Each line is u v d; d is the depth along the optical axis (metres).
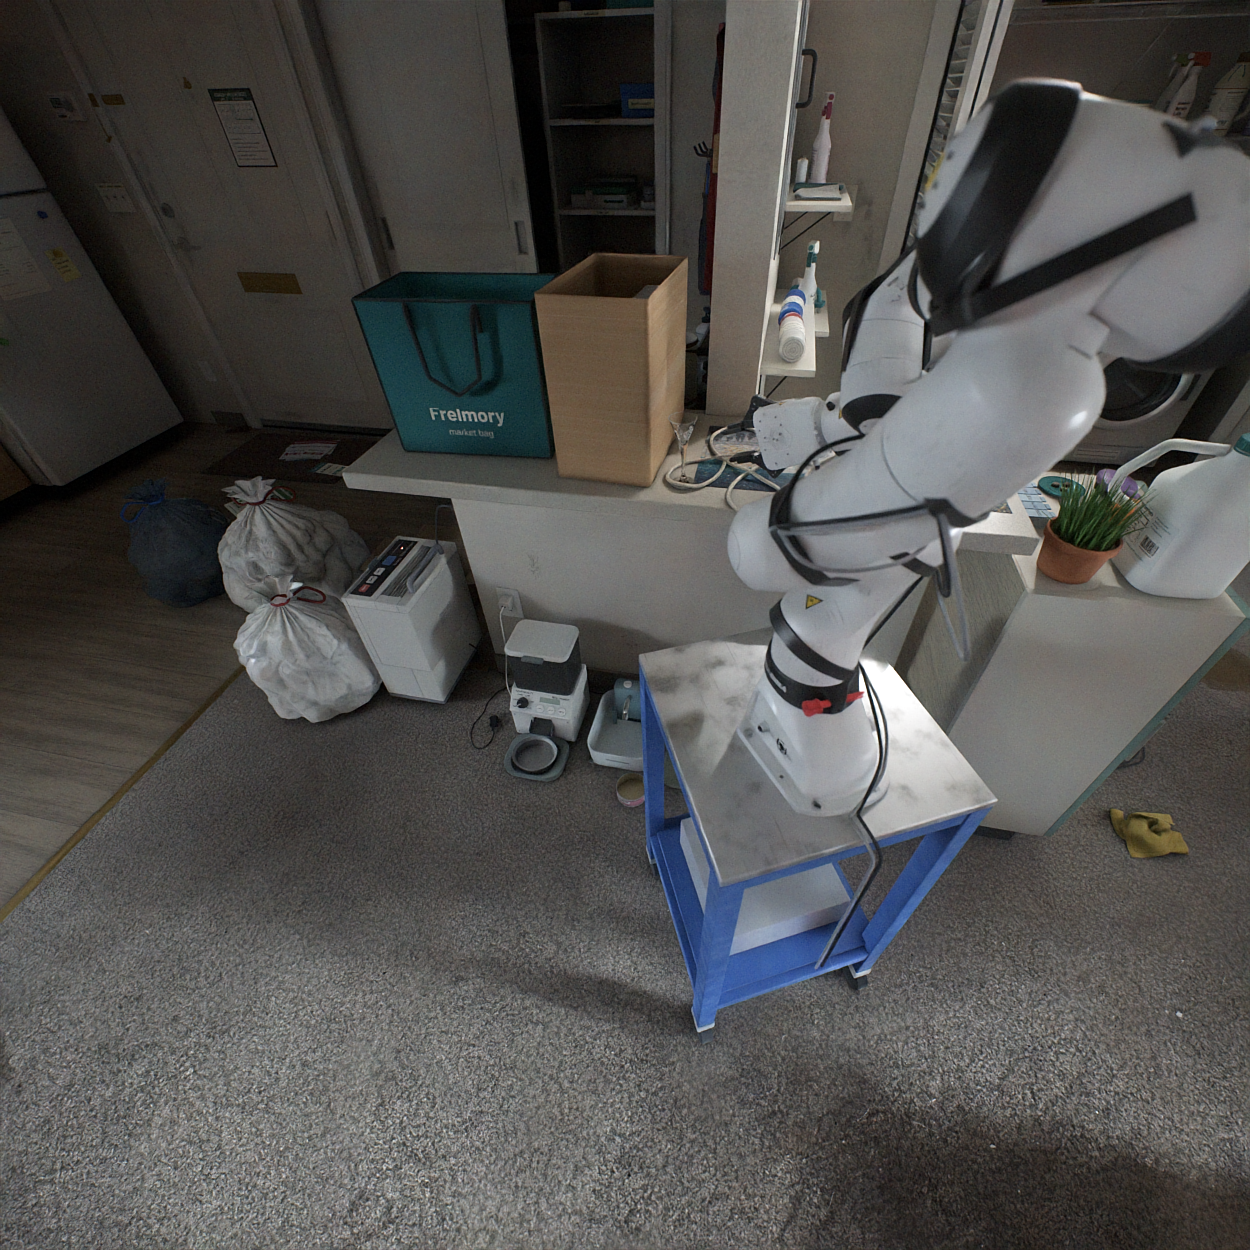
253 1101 1.143
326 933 1.370
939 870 0.887
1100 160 0.296
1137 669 1.063
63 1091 1.160
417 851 1.514
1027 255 0.322
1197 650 1.010
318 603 1.740
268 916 1.401
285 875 1.474
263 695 1.919
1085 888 1.414
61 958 1.341
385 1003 1.262
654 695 0.893
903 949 1.322
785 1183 1.044
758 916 1.084
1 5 2.330
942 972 1.286
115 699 1.919
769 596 1.527
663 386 1.076
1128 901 1.389
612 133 2.839
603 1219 1.015
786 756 0.771
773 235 1.112
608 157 2.907
